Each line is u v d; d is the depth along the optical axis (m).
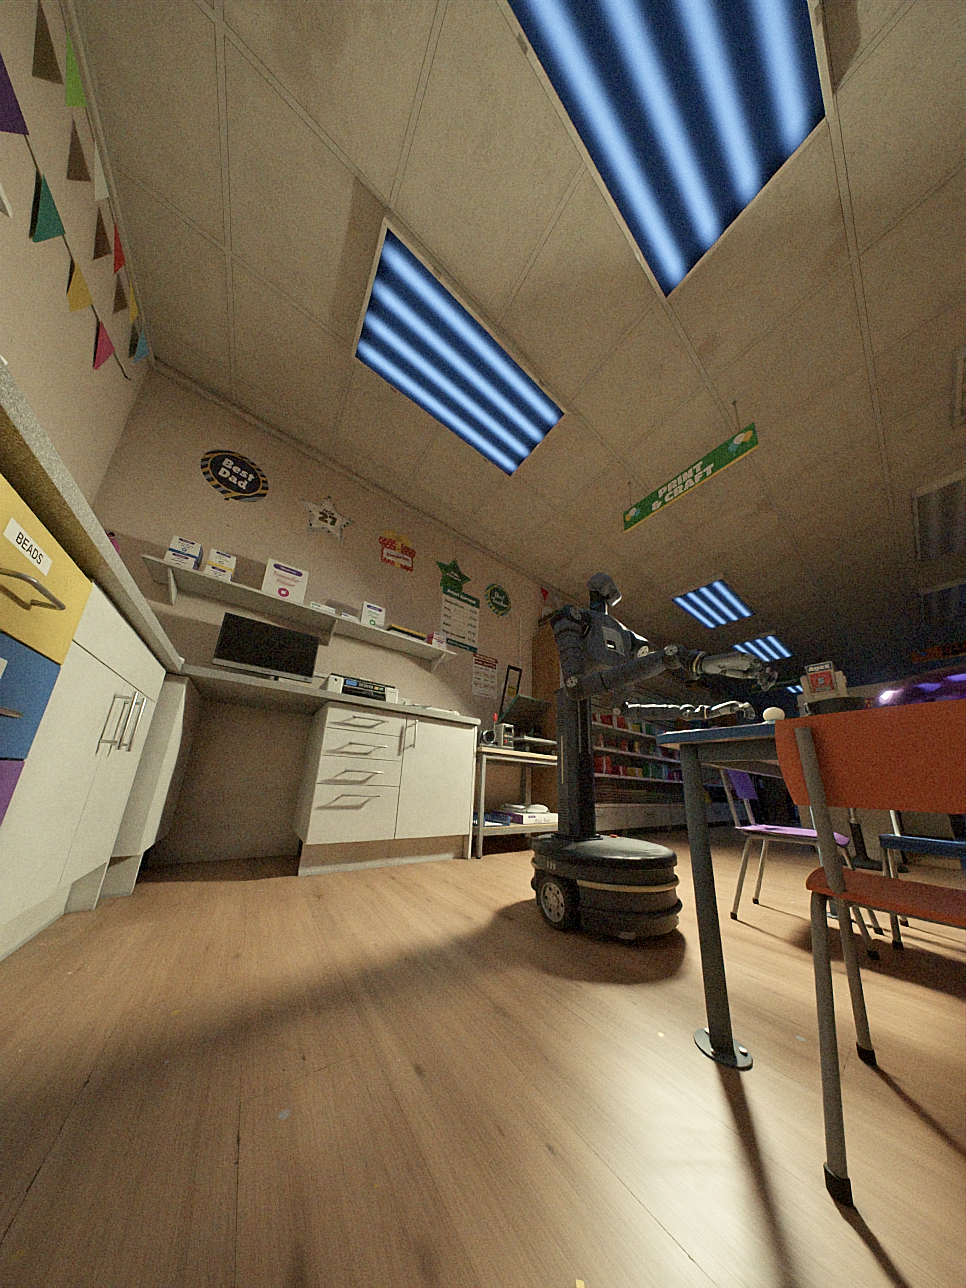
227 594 1.881
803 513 2.834
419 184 1.353
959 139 1.214
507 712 2.698
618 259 1.522
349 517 2.541
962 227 1.399
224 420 2.129
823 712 0.760
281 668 1.944
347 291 1.659
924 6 1.014
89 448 1.582
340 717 1.702
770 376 1.921
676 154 1.228
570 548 3.367
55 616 0.586
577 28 1.032
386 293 1.610
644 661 0.958
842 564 3.426
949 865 2.401
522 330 1.773
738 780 1.451
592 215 1.409
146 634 0.968
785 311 1.662
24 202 1.045
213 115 1.230
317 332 1.817
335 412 2.210
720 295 1.618
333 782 1.630
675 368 1.904
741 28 1.022
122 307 1.600
